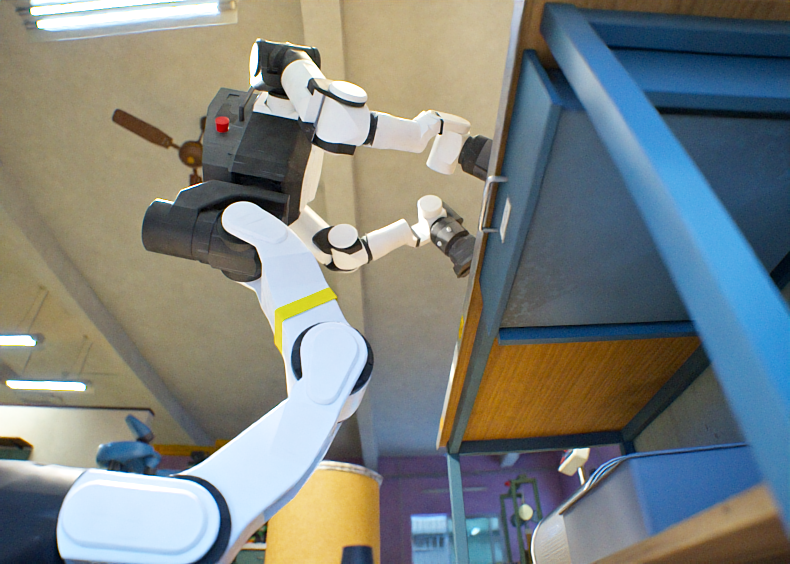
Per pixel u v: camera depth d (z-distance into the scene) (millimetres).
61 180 3901
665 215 337
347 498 2155
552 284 798
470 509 8586
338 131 919
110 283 5012
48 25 2360
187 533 564
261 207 1066
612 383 1395
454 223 1295
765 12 568
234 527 622
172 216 944
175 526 565
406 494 8788
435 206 1310
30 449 4315
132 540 542
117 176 3905
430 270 4960
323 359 769
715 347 281
